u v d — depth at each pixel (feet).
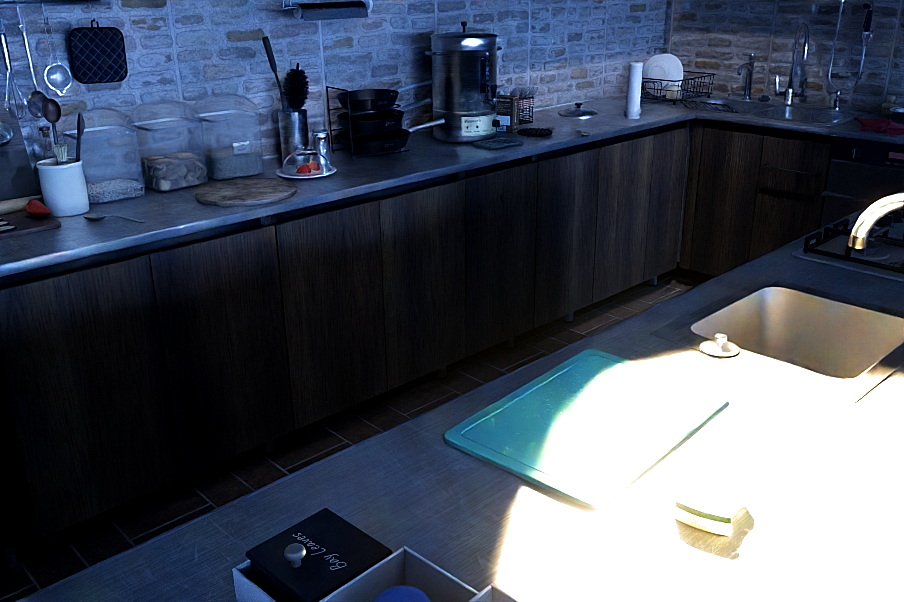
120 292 7.580
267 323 8.779
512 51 12.987
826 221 12.283
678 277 14.810
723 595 3.033
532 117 12.547
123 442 7.992
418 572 2.945
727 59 14.822
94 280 7.386
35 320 7.124
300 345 9.155
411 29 11.527
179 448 8.439
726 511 3.347
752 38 14.404
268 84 10.216
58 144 7.873
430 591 2.926
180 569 3.200
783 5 13.861
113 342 7.659
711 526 3.354
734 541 3.316
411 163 10.077
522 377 4.659
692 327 5.294
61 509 7.736
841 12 13.238
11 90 8.286
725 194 13.355
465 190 10.292
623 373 4.617
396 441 4.046
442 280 10.425
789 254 6.567
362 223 9.306
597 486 3.620
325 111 10.911
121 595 3.071
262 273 8.574
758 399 4.392
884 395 4.416
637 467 3.753
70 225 7.789
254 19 9.879
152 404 8.099
